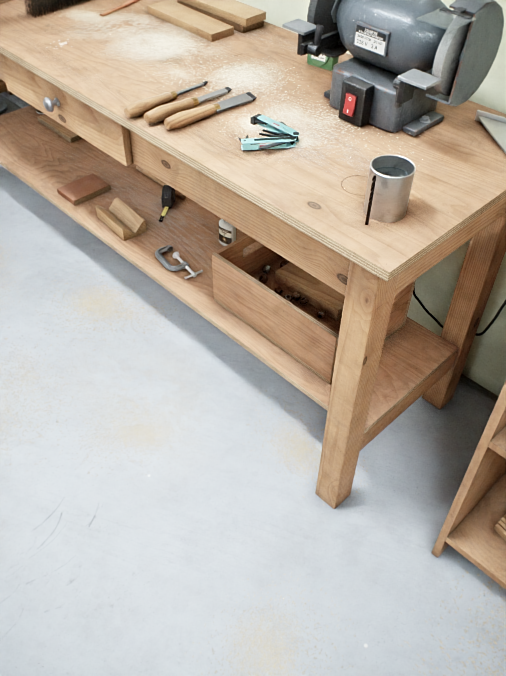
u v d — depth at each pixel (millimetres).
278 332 1620
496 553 1436
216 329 2058
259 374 1926
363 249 1047
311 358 1571
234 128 1325
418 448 1748
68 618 1420
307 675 1346
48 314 2095
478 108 1400
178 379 1908
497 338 1776
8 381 1893
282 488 1654
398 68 1251
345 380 1303
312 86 1467
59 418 1801
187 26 1674
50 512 1598
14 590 1462
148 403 1842
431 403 1853
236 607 1441
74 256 2308
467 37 1143
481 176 1207
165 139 1288
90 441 1748
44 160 2281
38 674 1341
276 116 1364
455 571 1508
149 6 1749
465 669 1360
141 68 1519
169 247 1913
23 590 1462
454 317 1628
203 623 1416
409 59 1222
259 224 1264
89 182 2153
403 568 1510
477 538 1460
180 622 1417
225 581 1482
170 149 1277
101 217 2021
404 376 1594
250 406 1840
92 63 1533
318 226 1090
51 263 2278
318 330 1493
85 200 2106
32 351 1979
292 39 1655
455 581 1491
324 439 1477
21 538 1549
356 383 1281
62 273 2241
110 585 1472
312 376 1589
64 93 1530
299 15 1725
